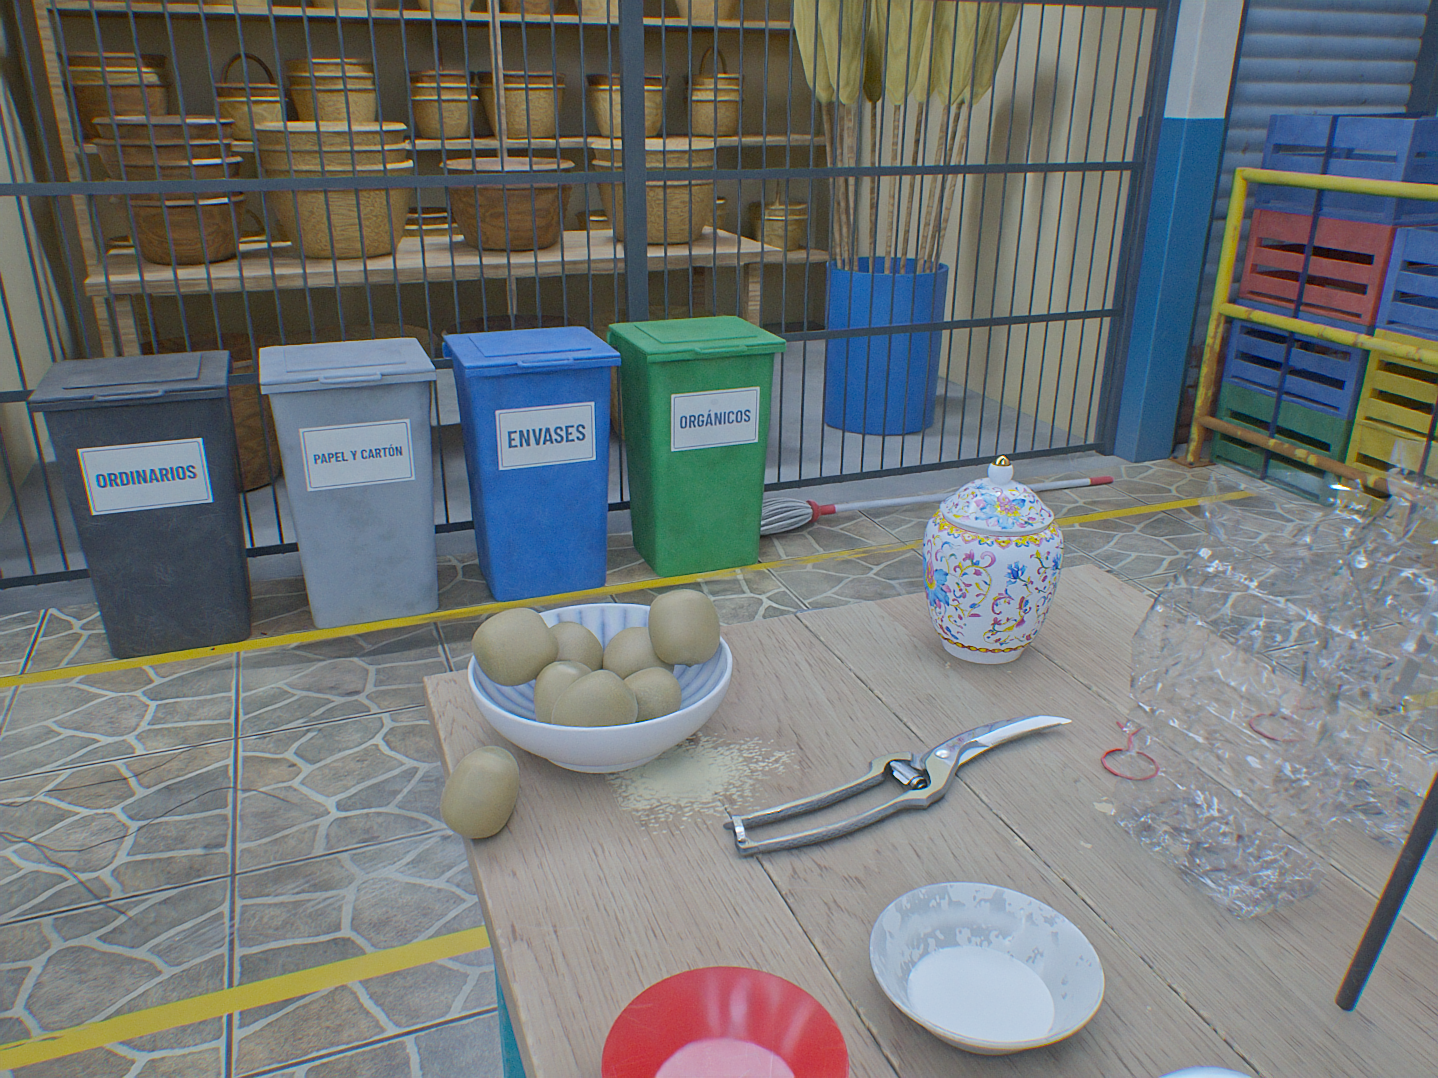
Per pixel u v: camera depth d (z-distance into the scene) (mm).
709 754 701
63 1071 1503
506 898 577
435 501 3548
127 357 2612
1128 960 539
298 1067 1512
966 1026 498
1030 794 665
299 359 2582
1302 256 3528
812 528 3360
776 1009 487
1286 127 3521
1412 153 3163
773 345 2841
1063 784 675
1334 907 576
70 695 2416
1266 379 3721
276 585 2950
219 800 2070
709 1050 484
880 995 517
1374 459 3509
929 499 3501
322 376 2465
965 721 741
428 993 1637
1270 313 3583
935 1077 475
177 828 1991
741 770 685
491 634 679
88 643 2639
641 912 568
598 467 2809
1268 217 3629
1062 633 861
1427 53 3901
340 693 2434
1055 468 3906
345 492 2598
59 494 3579
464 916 1788
